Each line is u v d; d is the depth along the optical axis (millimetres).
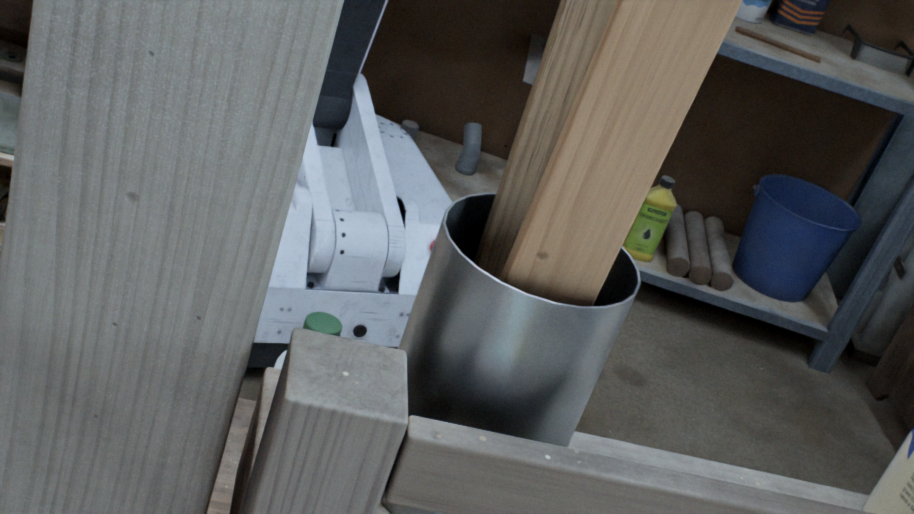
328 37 331
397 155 2674
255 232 361
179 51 330
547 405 404
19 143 342
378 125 2781
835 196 3311
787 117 3335
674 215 3371
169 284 368
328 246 2325
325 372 379
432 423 382
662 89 345
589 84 343
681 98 347
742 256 3266
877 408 3148
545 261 381
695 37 335
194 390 390
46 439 397
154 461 404
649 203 3104
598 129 352
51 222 355
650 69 341
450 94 3411
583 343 393
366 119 2569
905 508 473
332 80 2562
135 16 324
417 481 383
